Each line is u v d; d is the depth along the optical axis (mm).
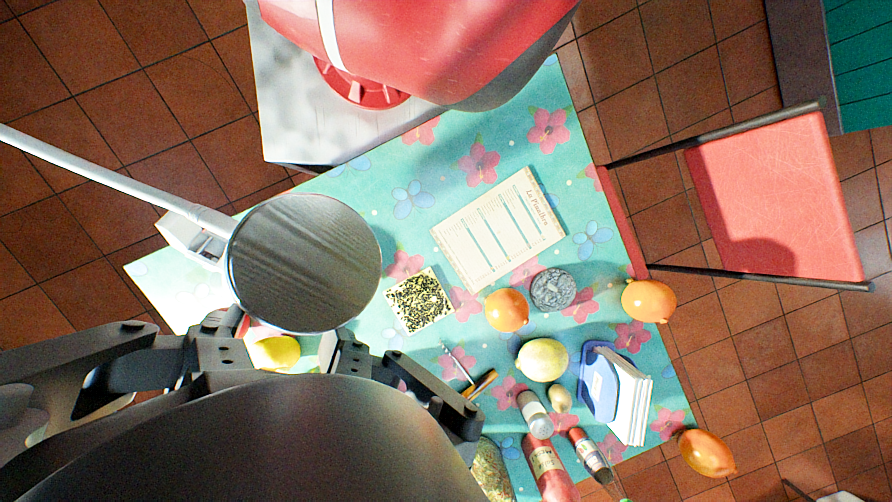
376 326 570
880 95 1079
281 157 588
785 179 560
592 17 1201
